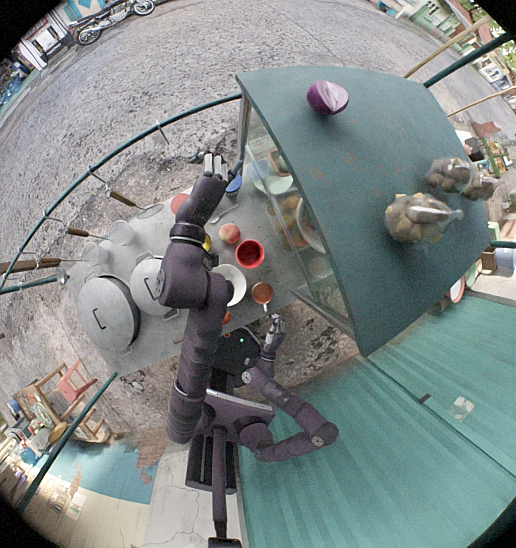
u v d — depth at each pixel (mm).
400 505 394
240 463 1196
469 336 1236
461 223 365
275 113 272
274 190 800
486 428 443
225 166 357
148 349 855
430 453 621
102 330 720
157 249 814
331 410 1478
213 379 1408
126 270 798
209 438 829
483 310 1338
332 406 1510
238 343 1568
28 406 742
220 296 356
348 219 312
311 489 786
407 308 354
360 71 277
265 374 767
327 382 1851
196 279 321
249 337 1576
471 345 1144
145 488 834
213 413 796
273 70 255
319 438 512
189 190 805
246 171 833
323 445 504
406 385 1275
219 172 330
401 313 352
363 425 1165
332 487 751
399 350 1728
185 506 698
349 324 433
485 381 746
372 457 850
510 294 1065
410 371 1395
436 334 1574
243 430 783
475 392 754
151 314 799
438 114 324
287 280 918
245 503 775
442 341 1455
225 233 785
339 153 297
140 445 1465
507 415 370
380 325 346
